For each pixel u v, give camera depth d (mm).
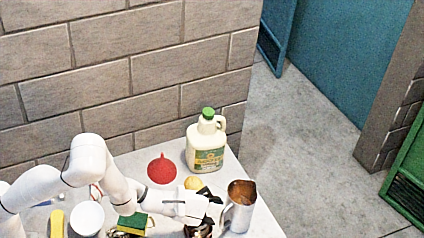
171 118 1660
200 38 1480
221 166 1597
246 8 1471
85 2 1252
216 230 1402
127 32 1363
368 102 2662
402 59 2116
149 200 1225
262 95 3104
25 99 1378
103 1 1270
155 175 1568
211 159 1546
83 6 1257
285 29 3004
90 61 1379
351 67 2748
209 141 1509
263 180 2501
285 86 3173
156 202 1229
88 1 1254
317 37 3023
